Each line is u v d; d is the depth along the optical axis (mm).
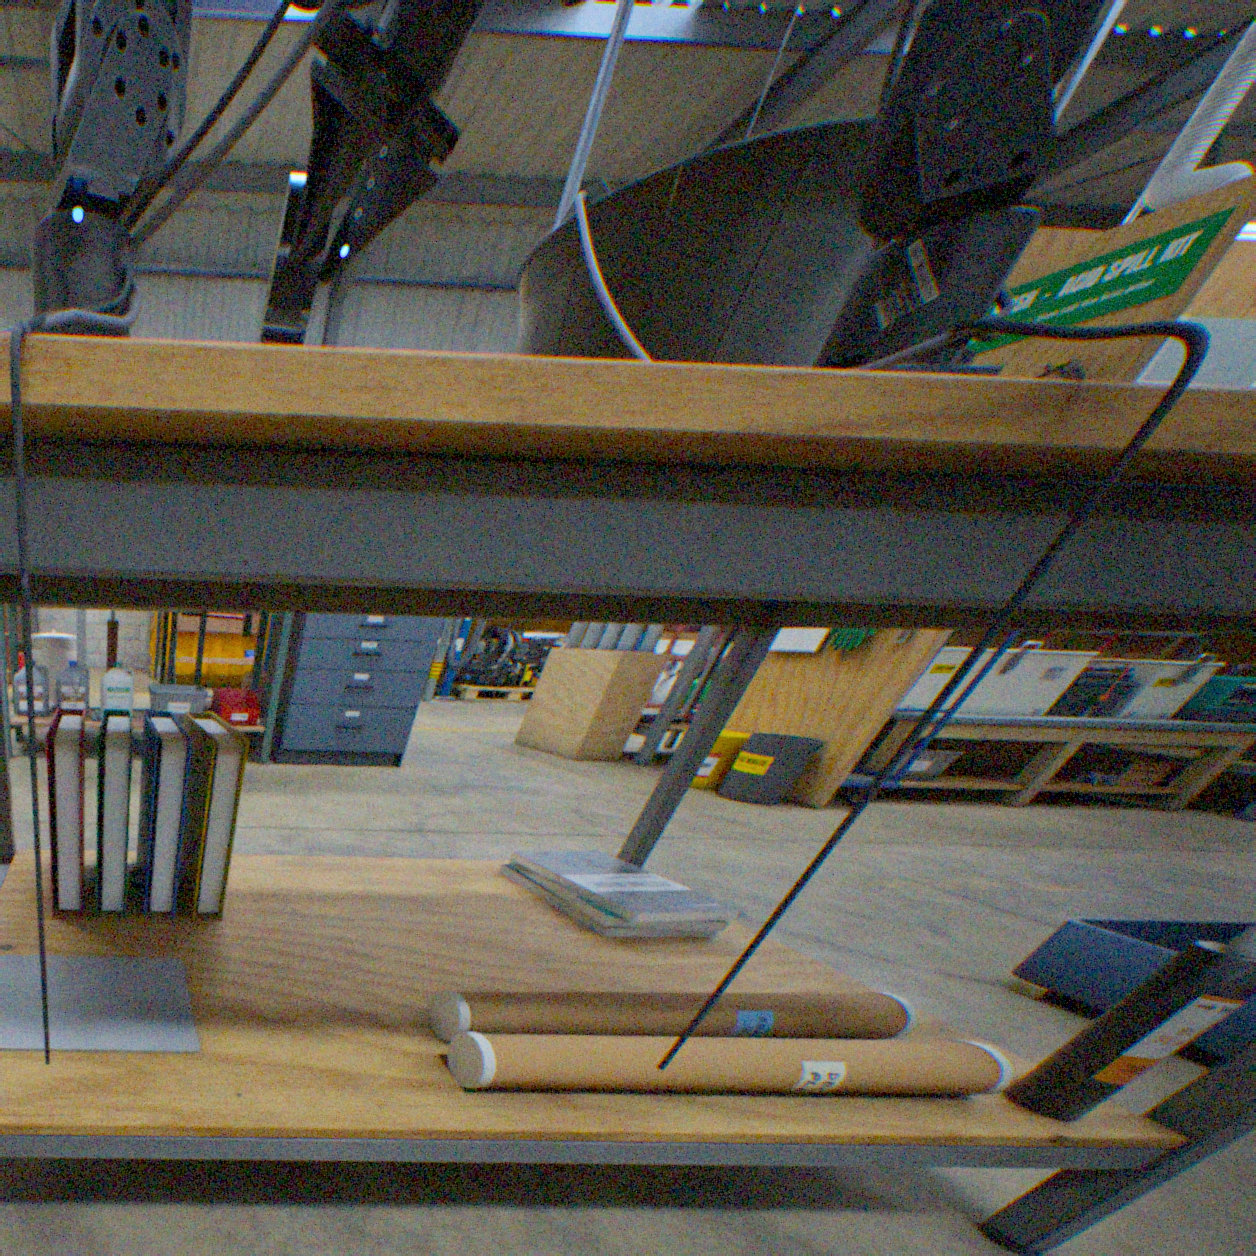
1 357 244
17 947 886
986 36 260
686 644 6114
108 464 297
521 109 5609
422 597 985
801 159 431
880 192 298
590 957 910
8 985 787
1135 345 1817
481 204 6404
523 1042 619
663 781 1184
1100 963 1166
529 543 317
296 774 2963
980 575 327
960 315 295
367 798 2581
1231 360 2224
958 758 3144
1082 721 2553
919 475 304
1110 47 4915
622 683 3274
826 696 2579
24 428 279
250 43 5139
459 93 5485
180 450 295
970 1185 811
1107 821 2597
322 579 327
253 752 3446
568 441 272
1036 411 256
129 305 330
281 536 315
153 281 7117
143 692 6235
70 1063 657
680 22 4828
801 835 2272
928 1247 726
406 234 6924
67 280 311
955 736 2598
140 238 315
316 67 361
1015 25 255
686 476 302
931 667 2535
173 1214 736
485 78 5379
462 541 317
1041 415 257
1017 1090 644
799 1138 599
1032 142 260
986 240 282
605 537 316
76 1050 675
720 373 249
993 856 2110
